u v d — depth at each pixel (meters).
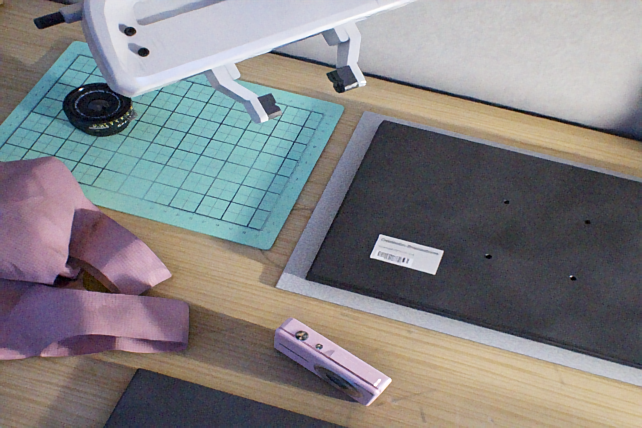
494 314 0.643
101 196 0.706
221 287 0.664
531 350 0.643
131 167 0.727
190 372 0.619
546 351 0.643
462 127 0.782
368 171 0.720
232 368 0.623
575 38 0.689
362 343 0.642
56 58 0.804
